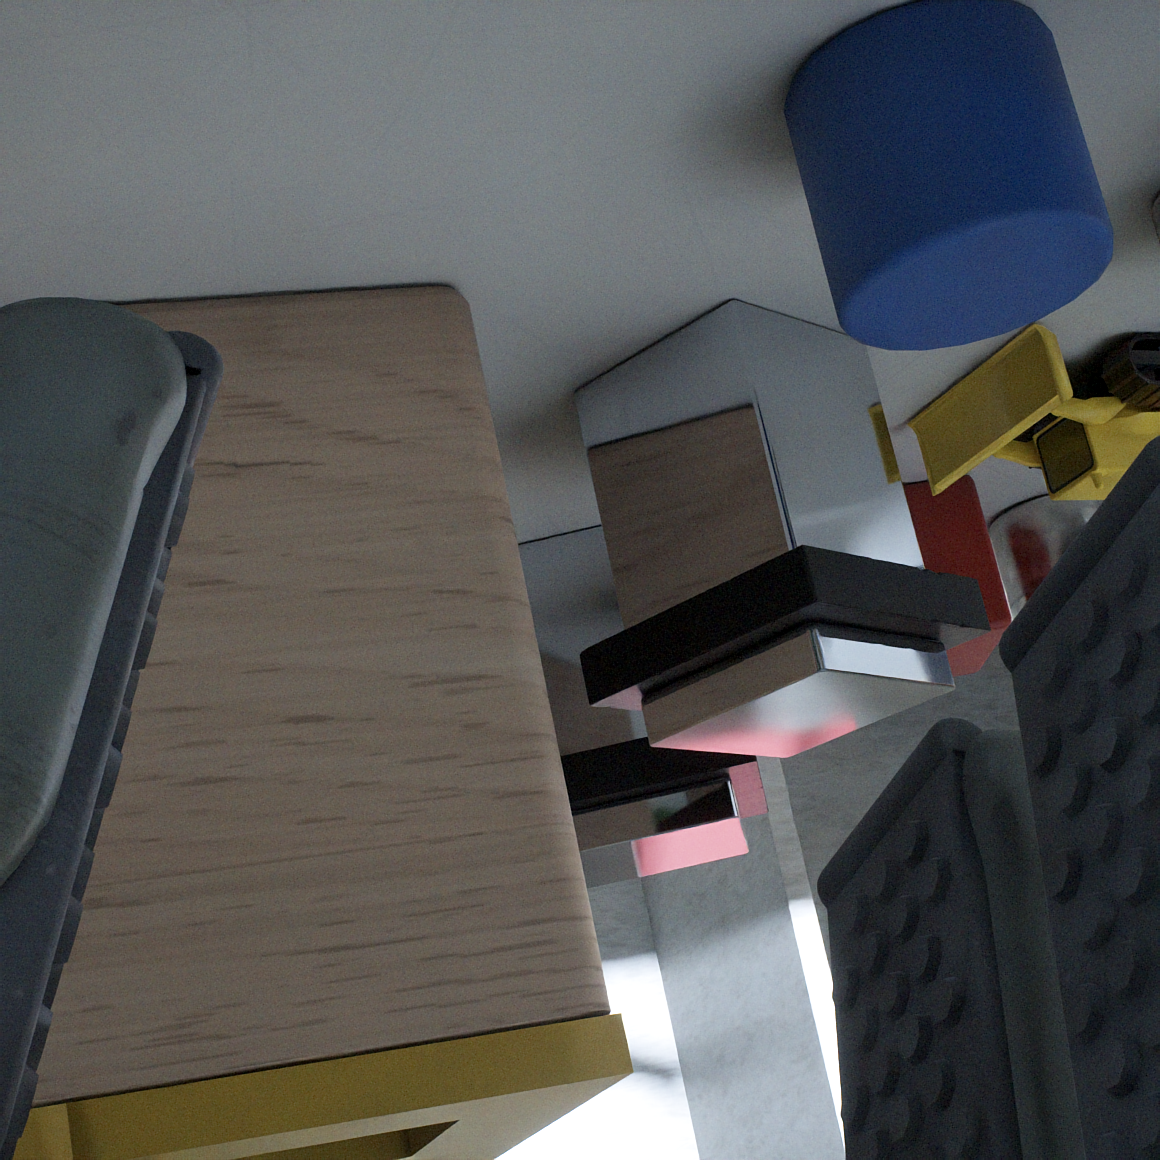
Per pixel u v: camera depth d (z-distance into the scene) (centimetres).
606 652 40.8
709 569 40.1
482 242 36.7
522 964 33.6
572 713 49.0
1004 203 31.2
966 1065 12.5
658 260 38.6
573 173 35.2
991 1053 12.4
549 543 50.3
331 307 36.9
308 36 30.3
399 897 33.5
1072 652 12.5
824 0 31.9
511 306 39.1
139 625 10.6
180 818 33.2
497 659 35.3
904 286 32.4
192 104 31.3
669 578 40.8
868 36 32.4
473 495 36.3
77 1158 31.1
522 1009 33.4
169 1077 31.8
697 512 40.5
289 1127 31.9
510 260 37.5
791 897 145.7
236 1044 32.2
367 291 37.3
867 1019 13.8
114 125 31.4
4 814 9.5
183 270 35.6
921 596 40.2
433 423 36.6
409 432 36.4
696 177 36.1
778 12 32.0
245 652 34.4
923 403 47.3
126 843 32.8
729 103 34.1
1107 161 38.4
